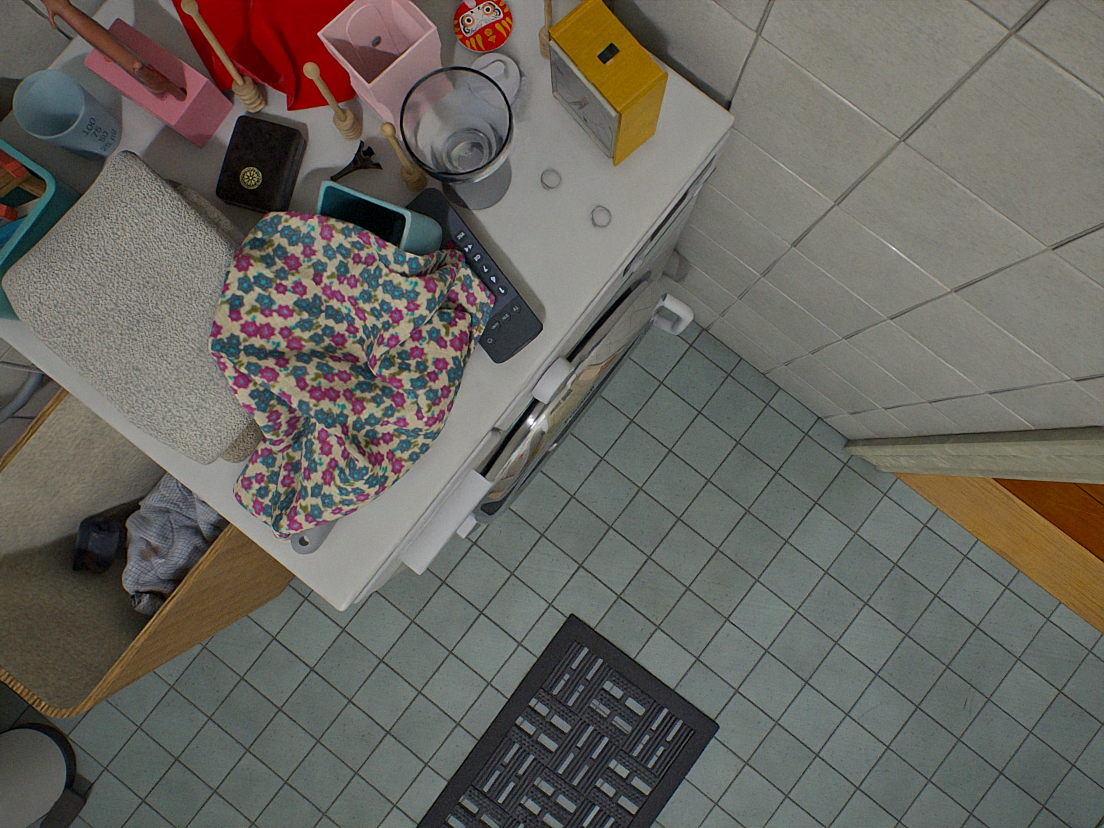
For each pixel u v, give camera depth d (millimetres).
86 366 562
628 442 1508
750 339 1368
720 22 632
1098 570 1482
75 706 912
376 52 643
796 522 1493
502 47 686
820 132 669
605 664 1467
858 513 1494
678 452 1505
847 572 1486
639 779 1461
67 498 1091
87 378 563
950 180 606
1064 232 570
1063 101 470
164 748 1476
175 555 1131
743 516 1497
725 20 625
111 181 580
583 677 1466
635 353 1520
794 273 974
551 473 1505
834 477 1501
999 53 471
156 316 562
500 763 1457
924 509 1493
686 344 1521
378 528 656
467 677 1478
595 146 679
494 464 879
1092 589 1479
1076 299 629
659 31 705
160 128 683
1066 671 1469
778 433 1506
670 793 1449
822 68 594
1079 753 1458
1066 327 673
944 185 617
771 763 1461
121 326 564
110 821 1465
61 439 989
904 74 541
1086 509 1490
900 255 758
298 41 687
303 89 683
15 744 1391
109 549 1171
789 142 717
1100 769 1455
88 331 565
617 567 1490
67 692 950
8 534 1031
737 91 703
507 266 671
